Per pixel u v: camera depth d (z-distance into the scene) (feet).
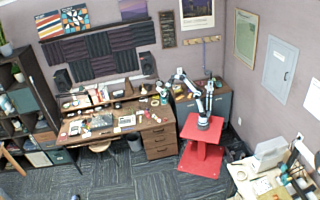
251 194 4.535
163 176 8.219
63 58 7.556
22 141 8.322
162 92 7.055
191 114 8.268
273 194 4.108
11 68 6.946
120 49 7.825
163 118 7.674
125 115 8.171
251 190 4.630
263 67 6.237
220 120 7.756
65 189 7.912
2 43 5.848
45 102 7.412
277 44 5.232
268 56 5.807
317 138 4.262
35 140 7.906
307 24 3.930
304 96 4.570
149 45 8.120
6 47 5.867
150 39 7.901
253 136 7.788
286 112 5.446
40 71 7.396
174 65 8.876
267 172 4.982
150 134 7.793
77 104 8.303
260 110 6.942
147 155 8.477
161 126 7.669
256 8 5.780
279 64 5.353
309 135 4.555
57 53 7.393
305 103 4.568
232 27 7.701
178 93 8.747
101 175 8.502
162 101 8.430
